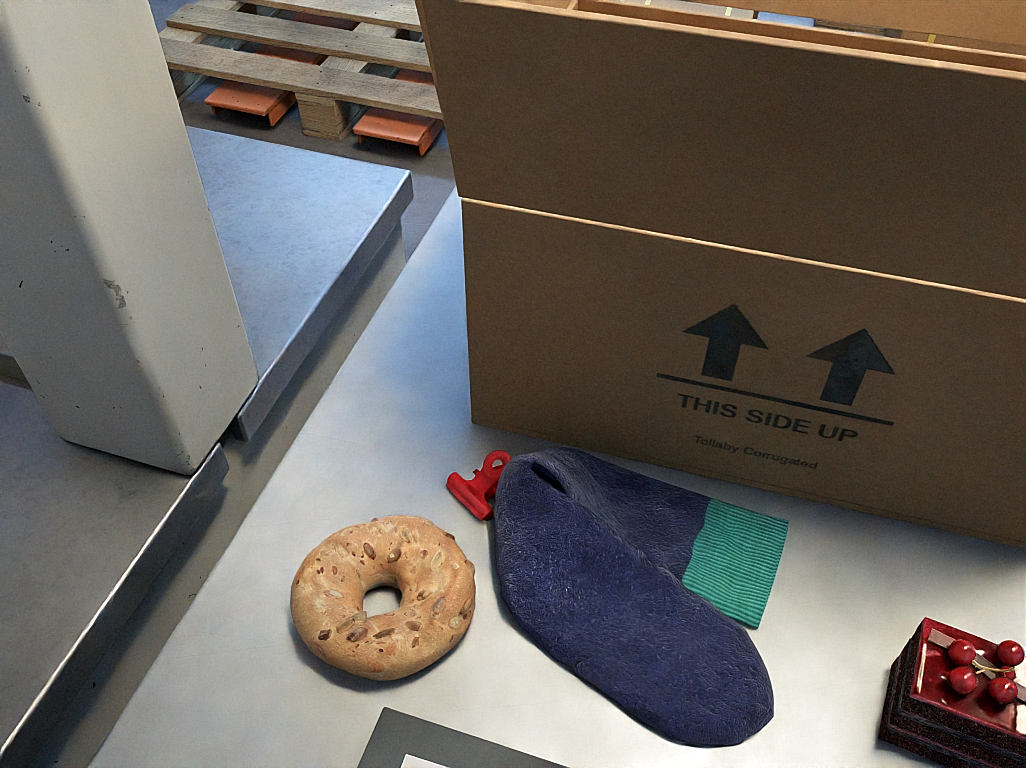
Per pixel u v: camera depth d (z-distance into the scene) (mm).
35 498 564
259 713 423
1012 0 506
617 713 424
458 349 583
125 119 436
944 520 487
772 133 334
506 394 513
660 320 442
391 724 417
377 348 583
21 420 606
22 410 612
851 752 413
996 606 463
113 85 423
